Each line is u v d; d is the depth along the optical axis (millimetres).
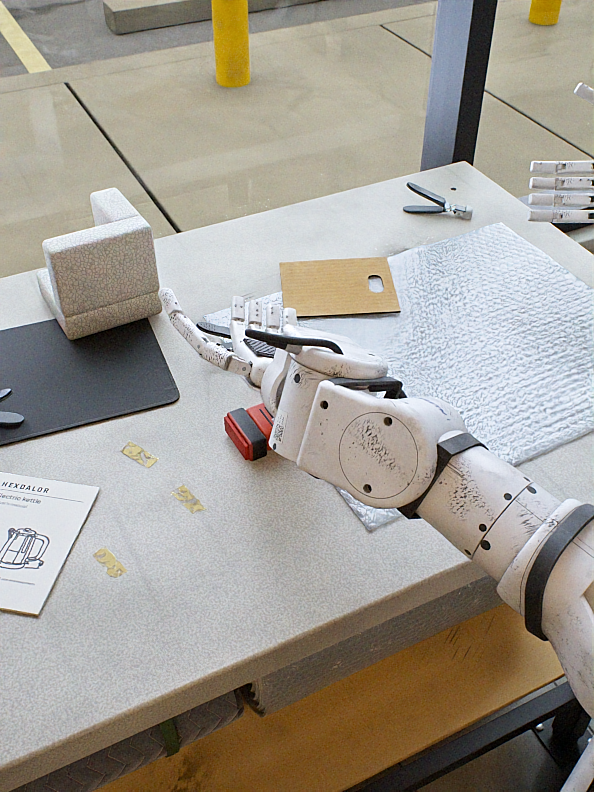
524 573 606
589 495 856
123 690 700
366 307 1071
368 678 1367
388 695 1346
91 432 919
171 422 930
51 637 736
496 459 657
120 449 900
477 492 632
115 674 711
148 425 927
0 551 798
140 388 965
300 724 1311
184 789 1238
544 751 1487
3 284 1118
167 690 700
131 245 987
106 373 984
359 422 652
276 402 787
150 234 992
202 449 901
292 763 1267
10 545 803
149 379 977
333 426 664
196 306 1085
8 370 987
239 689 1205
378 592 771
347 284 1109
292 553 802
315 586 775
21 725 678
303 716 1320
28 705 691
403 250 1180
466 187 1309
